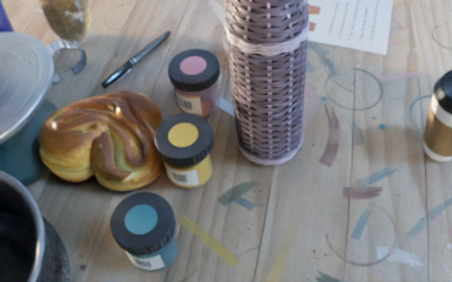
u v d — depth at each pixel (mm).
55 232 484
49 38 736
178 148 495
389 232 492
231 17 414
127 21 745
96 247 504
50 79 515
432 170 535
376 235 491
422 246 478
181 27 725
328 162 553
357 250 482
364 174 539
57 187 556
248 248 493
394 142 564
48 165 531
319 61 659
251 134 514
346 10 725
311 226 504
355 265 472
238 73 454
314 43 682
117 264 490
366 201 517
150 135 554
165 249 463
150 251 433
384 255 476
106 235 513
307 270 473
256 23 399
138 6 769
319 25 706
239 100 486
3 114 483
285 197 528
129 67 667
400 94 612
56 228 521
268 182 542
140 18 748
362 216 506
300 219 510
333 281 463
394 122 583
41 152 538
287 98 471
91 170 535
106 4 780
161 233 436
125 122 546
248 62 438
